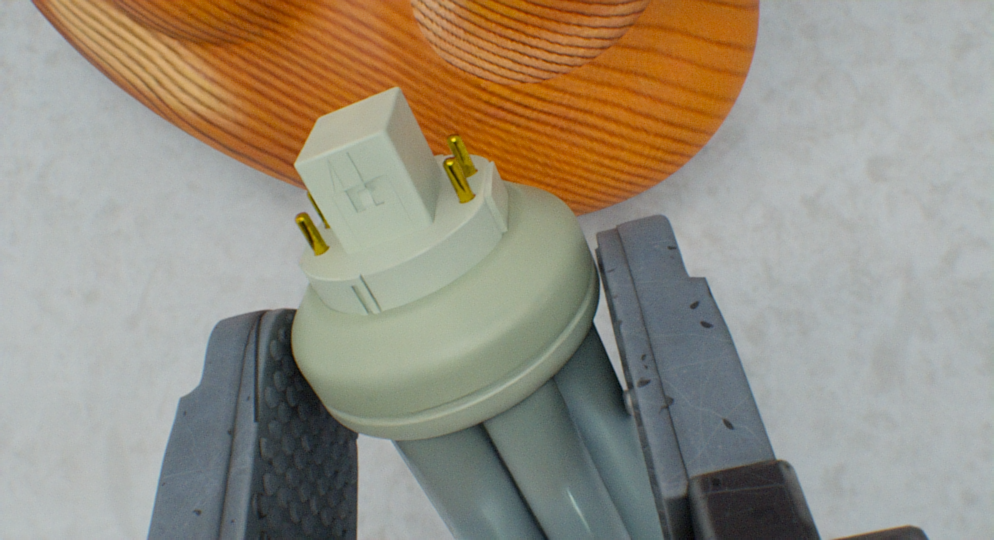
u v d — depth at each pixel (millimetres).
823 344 243
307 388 133
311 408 134
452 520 132
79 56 274
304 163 110
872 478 236
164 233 263
